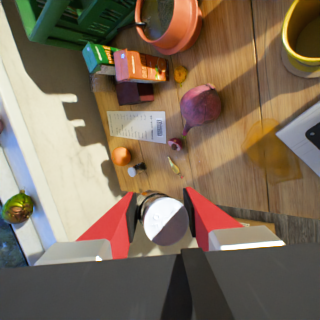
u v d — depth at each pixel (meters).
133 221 0.107
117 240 0.076
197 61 0.334
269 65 0.269
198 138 0.381
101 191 0.610
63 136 0.519
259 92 0.289
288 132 0.269
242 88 0.301
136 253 0.726
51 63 0.499
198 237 0.090
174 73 0.366
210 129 0.358
